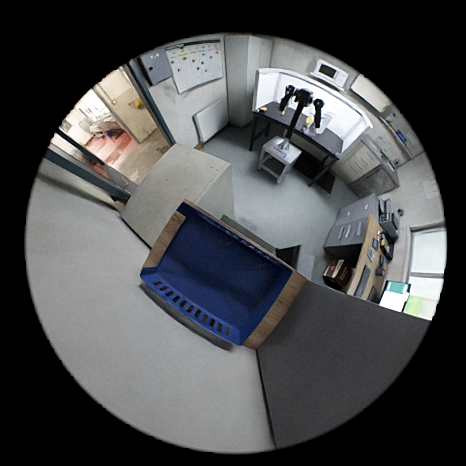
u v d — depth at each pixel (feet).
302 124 2.971
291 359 0.506
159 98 1.760
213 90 2.826
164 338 0.539
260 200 5.090
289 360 0.511
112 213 1.504
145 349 0.383
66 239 0.372
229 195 2.559
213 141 5.484
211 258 0.961
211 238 0.977
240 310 0.918
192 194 1.617
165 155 1.713
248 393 0.394
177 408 0.170
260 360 0.718
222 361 0.609
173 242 0.973
